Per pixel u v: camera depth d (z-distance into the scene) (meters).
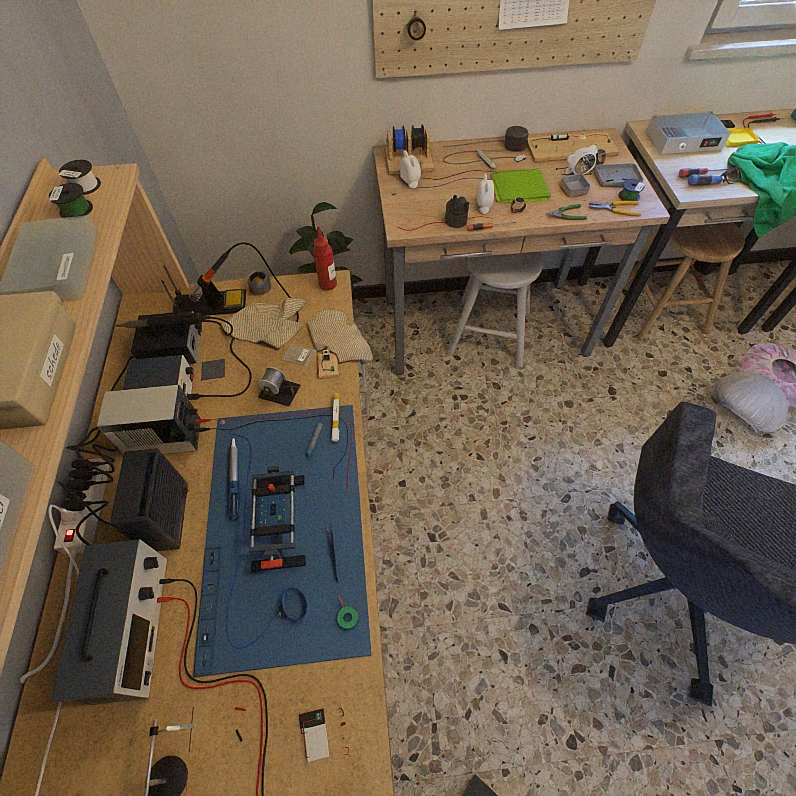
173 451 1.199
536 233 1.634
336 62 1.636
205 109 1.710
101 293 0.978
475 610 1.716
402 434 2.086
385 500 1.932
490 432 2.085
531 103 1.812
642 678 1.600
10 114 1.101
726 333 2.349
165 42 1.540
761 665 1.615
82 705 0.932
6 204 1.060
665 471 1.236
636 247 1.771
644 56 1.723
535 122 1.872
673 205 1.712
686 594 1.280
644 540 1.367
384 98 1.744
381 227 2.181
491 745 1.512
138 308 1.465
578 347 2.318
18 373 0.770
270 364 1.349
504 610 1.714
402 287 1.807
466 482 1.967
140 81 1.619
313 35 1.567
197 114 1.720
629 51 1.680
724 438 2.055
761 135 1.841
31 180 1.119
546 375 2.236
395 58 1.621
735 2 1.643
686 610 1.706
